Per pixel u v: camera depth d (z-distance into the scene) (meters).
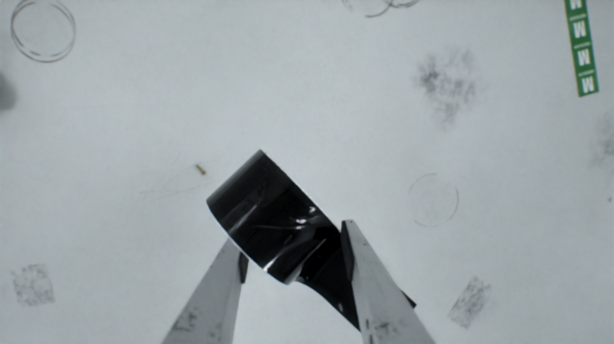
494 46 0.429
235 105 0.396
